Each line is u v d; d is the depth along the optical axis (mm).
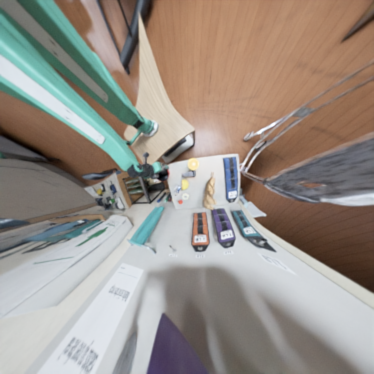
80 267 316
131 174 261
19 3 175
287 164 982
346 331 189
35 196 1896
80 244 377
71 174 2137
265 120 838
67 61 198
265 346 170
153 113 487
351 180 371
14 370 259
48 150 1817
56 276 291
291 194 410
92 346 213
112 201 976
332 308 200
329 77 770
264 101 798
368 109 829
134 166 248
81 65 203
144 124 406
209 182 511
